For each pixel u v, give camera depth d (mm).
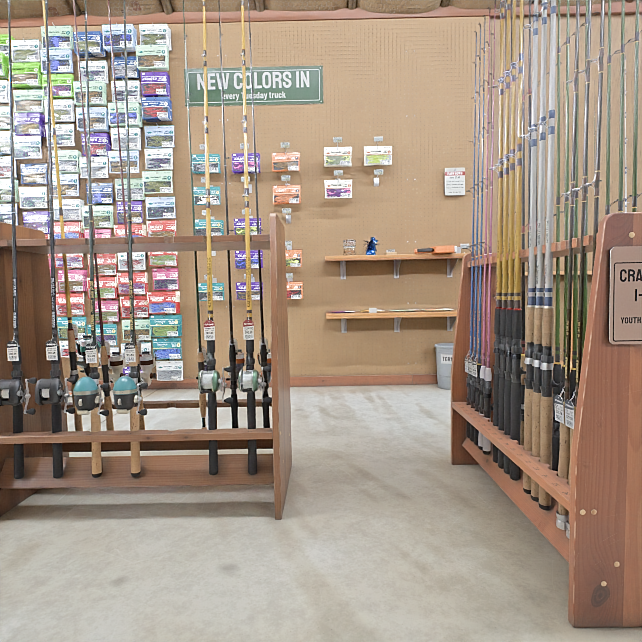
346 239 2938
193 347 2991
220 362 2997
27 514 1297
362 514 1258
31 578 999
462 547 1087
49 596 938
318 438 1924
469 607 880
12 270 1353
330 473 1548
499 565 1013
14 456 1261
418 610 875
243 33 1249
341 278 2953
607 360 787
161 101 2780
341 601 905
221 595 930
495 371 1290
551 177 974
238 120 2892
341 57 2862
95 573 1013
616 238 773
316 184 2916
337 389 2894
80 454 1785
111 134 2805
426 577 975
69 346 1536
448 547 1088
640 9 2828
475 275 1477
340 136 2895
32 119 2789
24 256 1409
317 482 1477
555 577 967
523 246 1345
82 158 2806
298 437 1943
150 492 1426
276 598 918
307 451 1768
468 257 1551
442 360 2819
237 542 1128
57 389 1220
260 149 2903
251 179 2916
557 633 810
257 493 1404
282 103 2879
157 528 1204
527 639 797
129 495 1408
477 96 2873
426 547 1090
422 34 2850
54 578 998
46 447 1501
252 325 1245
